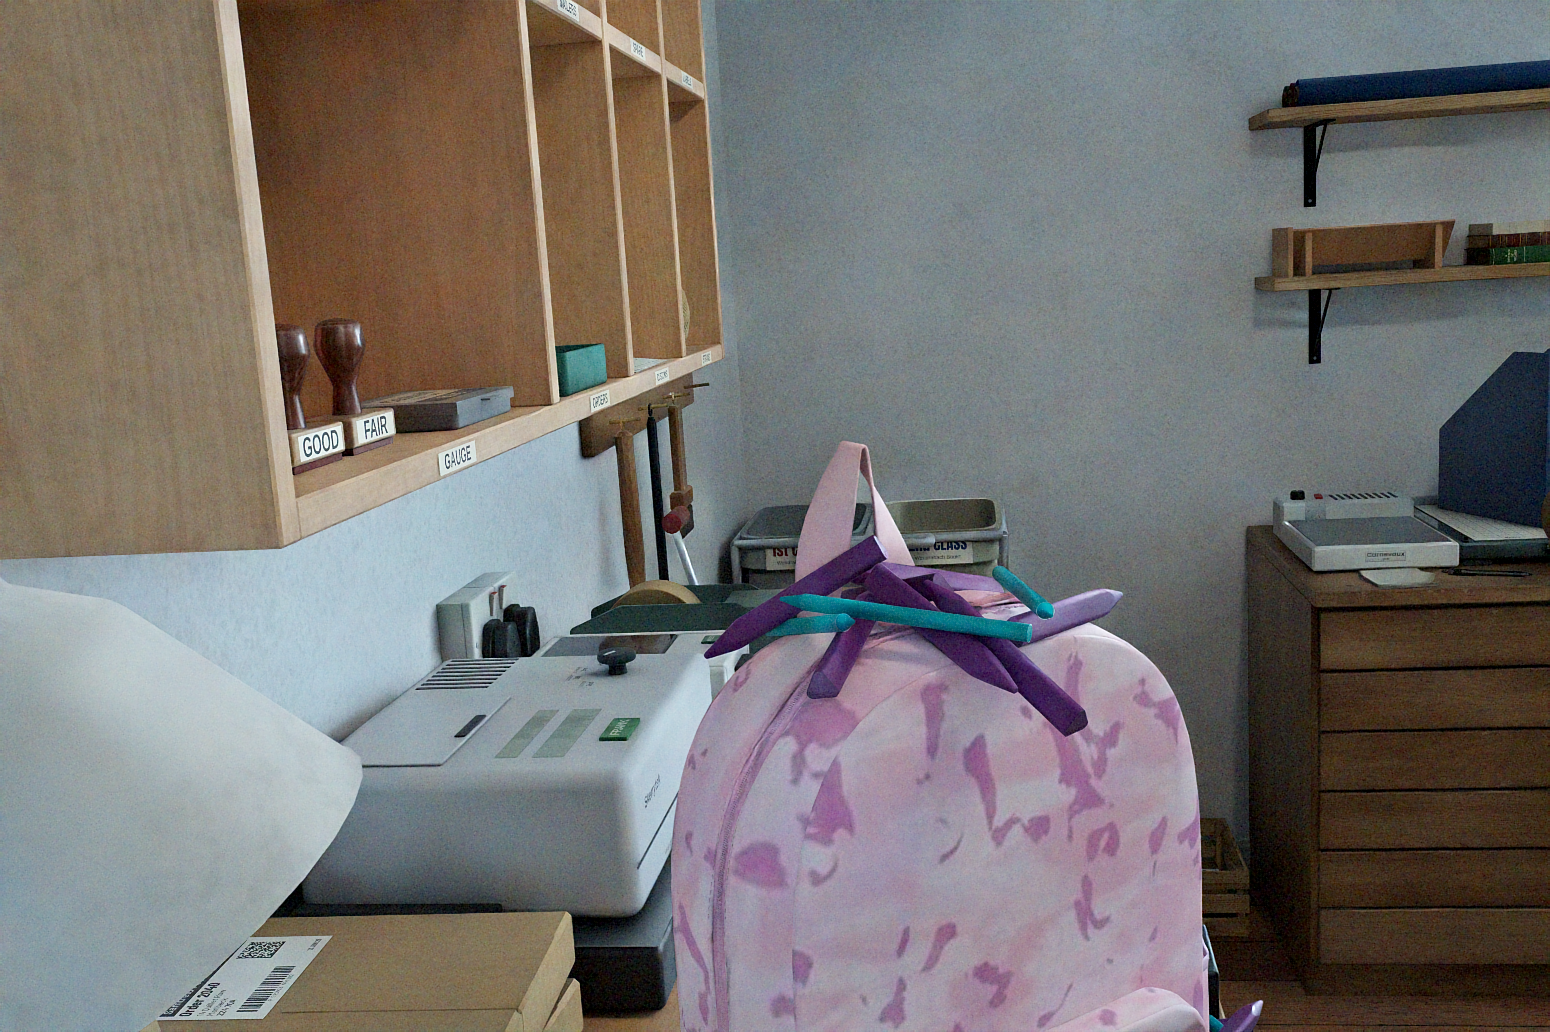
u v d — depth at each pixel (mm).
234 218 595
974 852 636
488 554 1556
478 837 997
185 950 361
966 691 629
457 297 1017
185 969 361
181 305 604
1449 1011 2670
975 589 740
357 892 1016
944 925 631
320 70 1001
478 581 1497
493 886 1002
